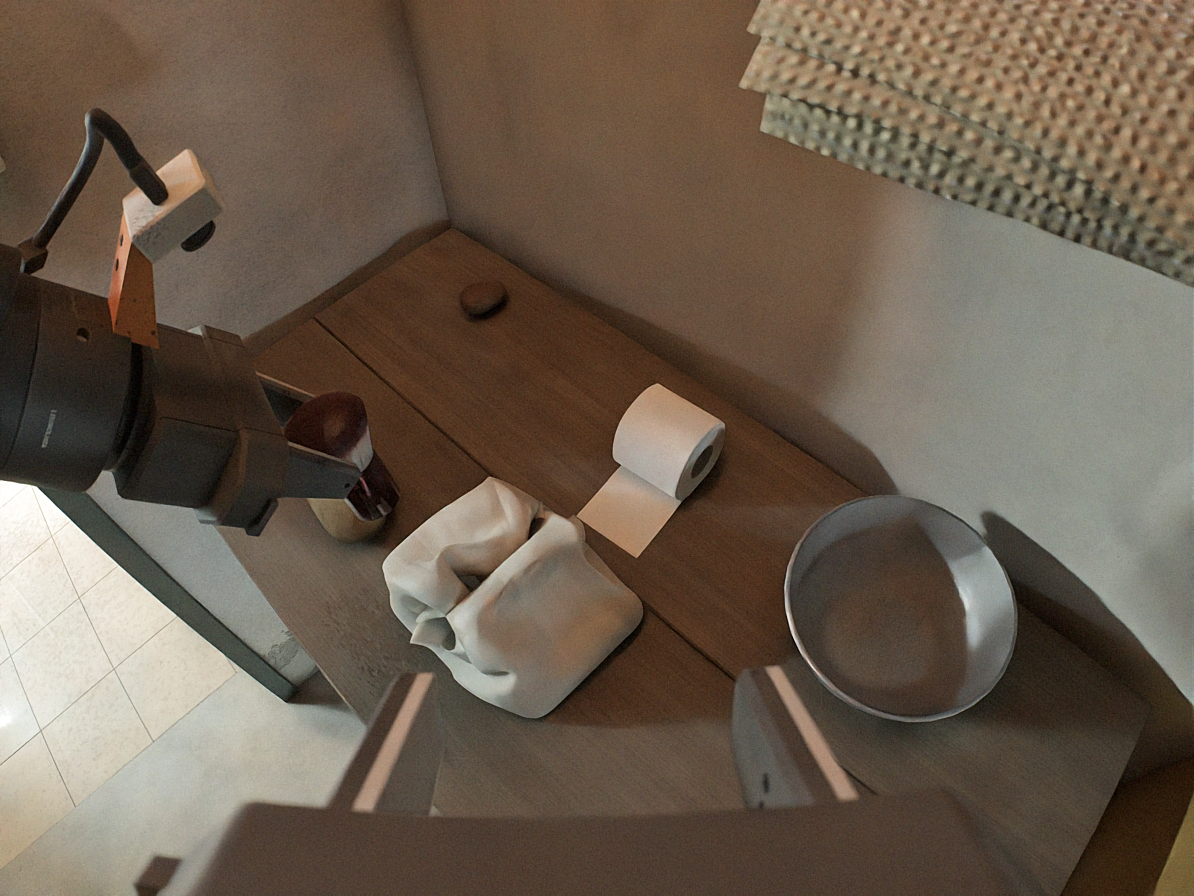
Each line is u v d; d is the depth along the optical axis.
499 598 0.569
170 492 0.299
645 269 0.775
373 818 0.079
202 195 0.243
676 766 0.555
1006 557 0.618
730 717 0.575
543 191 0.821
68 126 0.580
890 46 0.203
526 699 0.563
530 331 0.859
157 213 0.239
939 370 0.559
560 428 0.769
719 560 0.664
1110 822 0.602
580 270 0.870
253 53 0.683
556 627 0.596
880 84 0.208
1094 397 0.453
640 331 0.858
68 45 0.536
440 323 0.878
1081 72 0.172
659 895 0.068
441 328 0.873
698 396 0.782
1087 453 0.484
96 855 1.193
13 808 1.245
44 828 1.222
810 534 0.584
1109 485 0.482
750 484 0.711
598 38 0.603
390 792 0.106
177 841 1.221
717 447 0.701
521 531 0.615
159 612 1.539
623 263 0.798
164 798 1.275
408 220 0.985
